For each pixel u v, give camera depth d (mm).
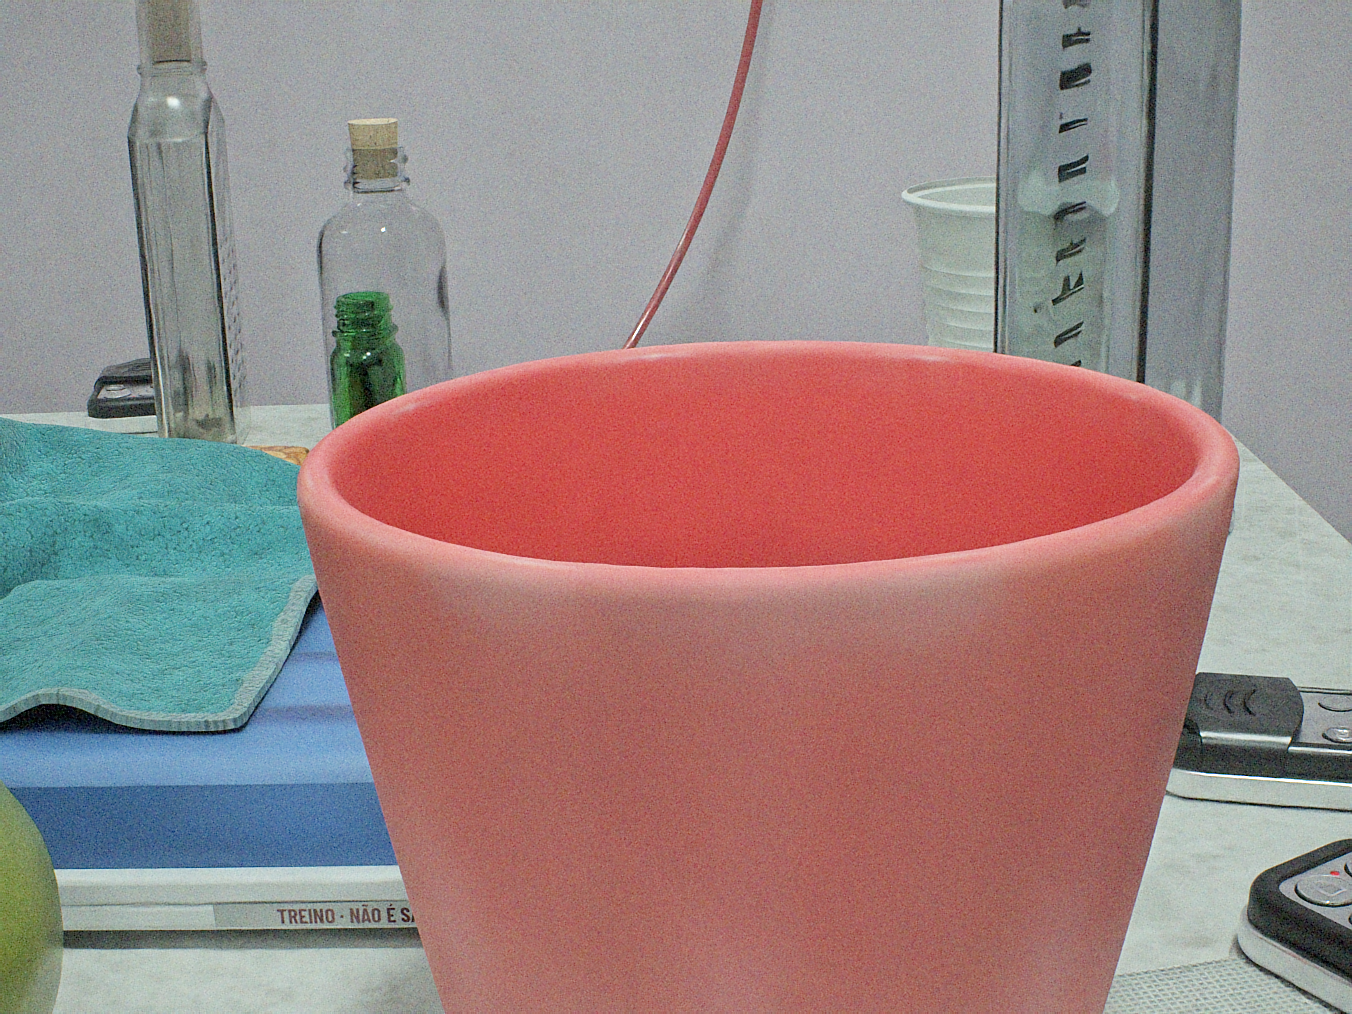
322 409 635
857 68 657
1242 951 286
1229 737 332
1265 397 694
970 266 515
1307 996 271
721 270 679
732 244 676
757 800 181
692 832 183
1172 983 277
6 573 386
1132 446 236
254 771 298
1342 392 693
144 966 291
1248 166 667
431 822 202
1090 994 214
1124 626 186
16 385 691
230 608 350
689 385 268
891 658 175
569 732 182
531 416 259
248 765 298
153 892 291
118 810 299
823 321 685
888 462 267
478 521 253
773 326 685
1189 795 335
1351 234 675
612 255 677
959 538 263
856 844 184
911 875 187
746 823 182
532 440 259
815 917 187
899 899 188
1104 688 188
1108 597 183
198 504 410
